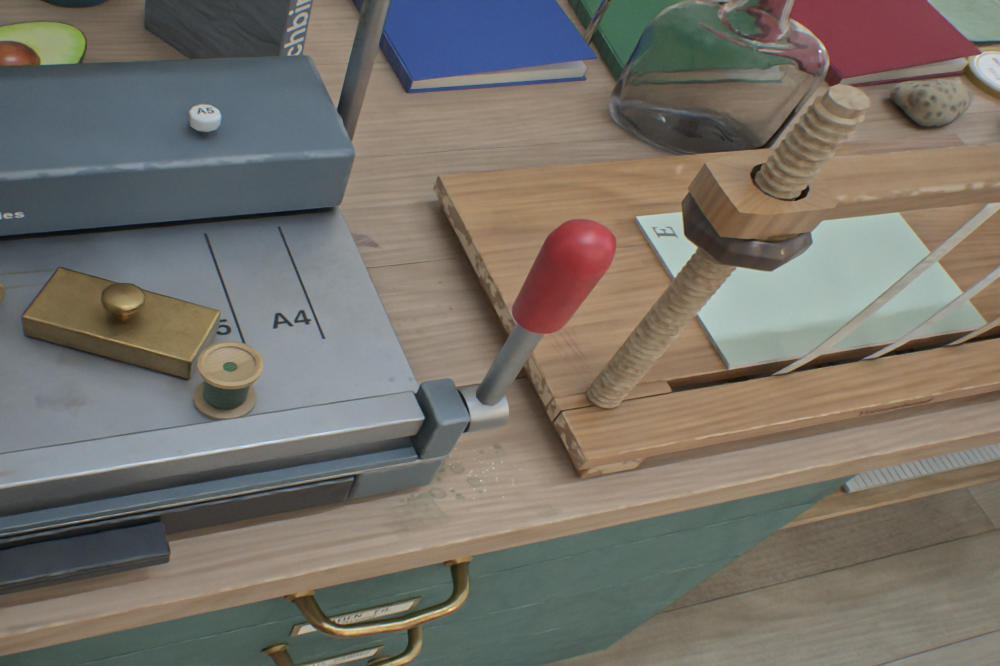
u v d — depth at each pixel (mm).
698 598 1606
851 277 804
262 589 623
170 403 607
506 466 693
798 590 1651
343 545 636
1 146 611
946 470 1473
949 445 802
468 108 896
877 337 771
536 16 948
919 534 1764
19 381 595
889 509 1782
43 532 553
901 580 1702
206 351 580
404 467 622
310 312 666
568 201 795
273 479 583
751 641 1582
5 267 639
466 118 888
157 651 789
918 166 536
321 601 796
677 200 821
